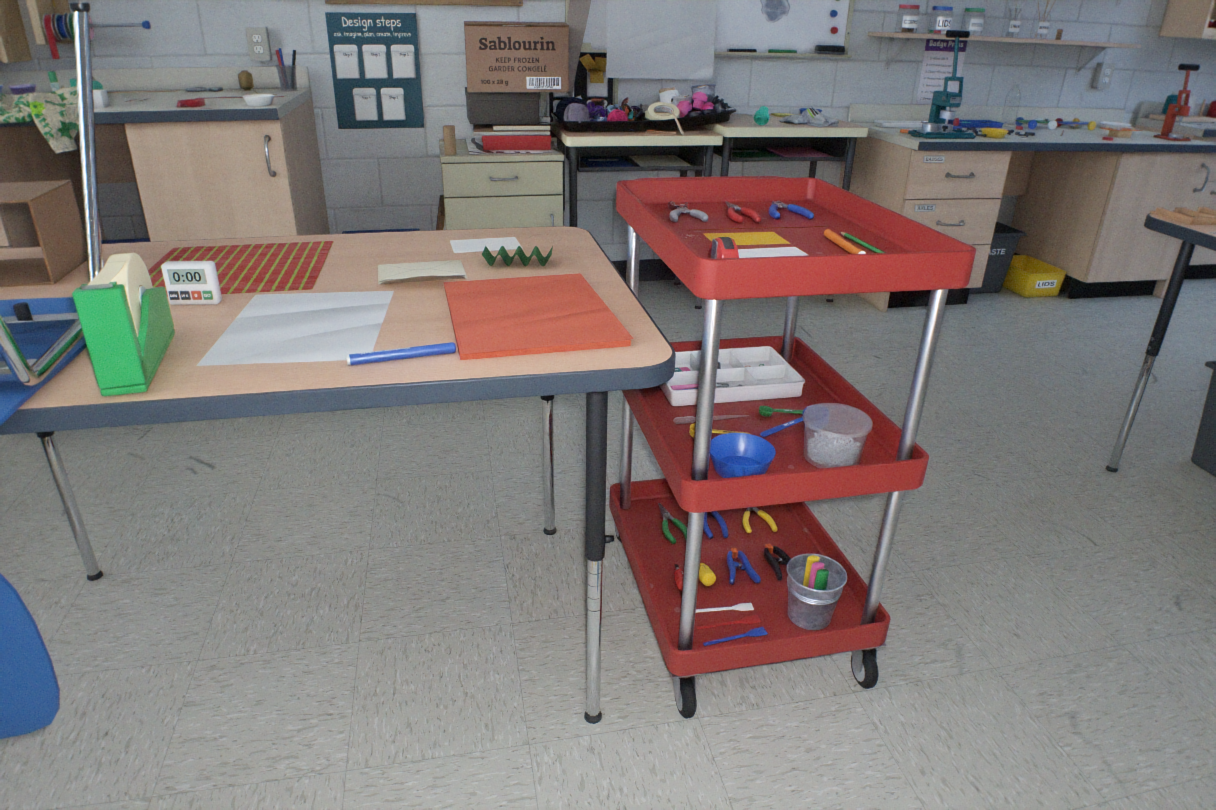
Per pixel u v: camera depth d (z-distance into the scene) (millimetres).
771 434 1406
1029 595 1703
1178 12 3531
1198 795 1249
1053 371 2821
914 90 3534
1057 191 3600
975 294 3607
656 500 1822
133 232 3126
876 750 1332
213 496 1987
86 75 977
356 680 1451
